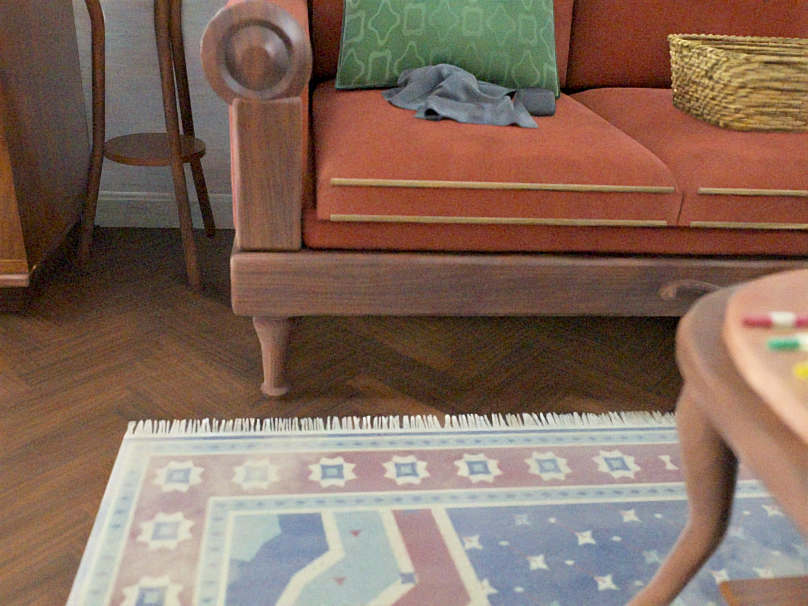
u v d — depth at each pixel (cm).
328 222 107.4
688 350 55.7
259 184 103.5
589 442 117.3
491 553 95.1
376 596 87.8
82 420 114.8
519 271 113.3
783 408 47.2
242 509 99.2
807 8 156.2
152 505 98.7
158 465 105.9
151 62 169.3
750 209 112.2
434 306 114.2
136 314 145.5
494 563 93.6
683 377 137.8
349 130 111.1
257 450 110.2
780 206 112.6
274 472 106.1
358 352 138.2
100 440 110.8
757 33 155.4
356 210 104.8
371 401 124.4
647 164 109.9
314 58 150.3
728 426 48.9
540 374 135.5
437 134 109.9
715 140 118.2
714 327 58.3
